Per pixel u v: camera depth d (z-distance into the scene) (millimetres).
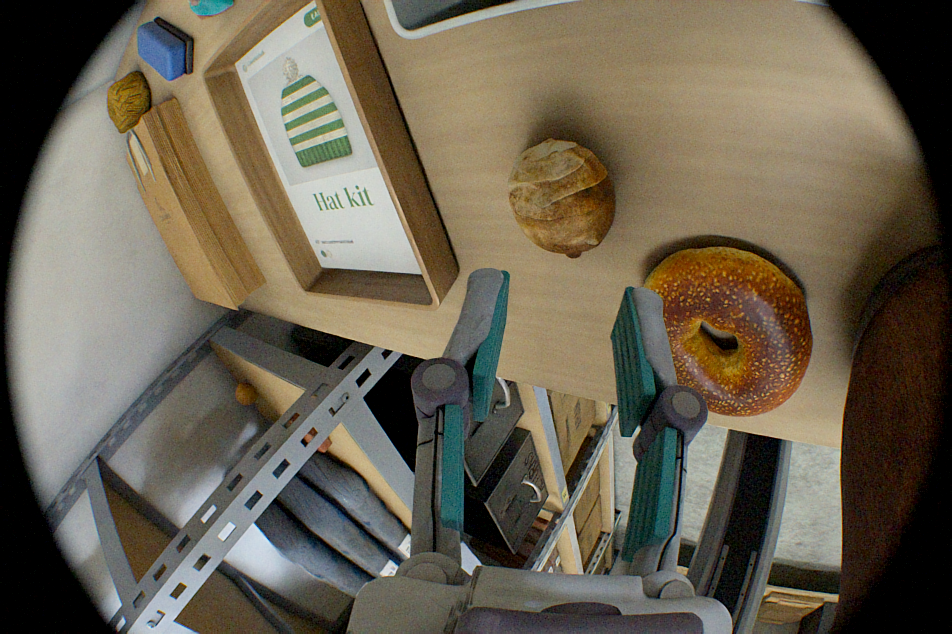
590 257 228
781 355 162
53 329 429
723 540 602
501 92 188
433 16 152
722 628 51
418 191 243
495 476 940
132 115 361
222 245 437
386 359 526
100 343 517
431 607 58
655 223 193
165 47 246
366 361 498
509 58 173
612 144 178
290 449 418
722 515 641
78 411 479
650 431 107
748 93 126
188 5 235
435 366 109
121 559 307
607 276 230
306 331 850
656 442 99
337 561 595
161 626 263
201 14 208
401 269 312
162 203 417
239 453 798
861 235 128
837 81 97
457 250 280
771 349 165
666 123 157
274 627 653
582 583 65
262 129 289
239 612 573
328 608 1044
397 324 382
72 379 468
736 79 125
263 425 848
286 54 223
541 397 938
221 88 257
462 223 262
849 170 116
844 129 108
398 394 1130
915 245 109
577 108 175
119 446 550
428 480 94
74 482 436
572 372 298
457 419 100
